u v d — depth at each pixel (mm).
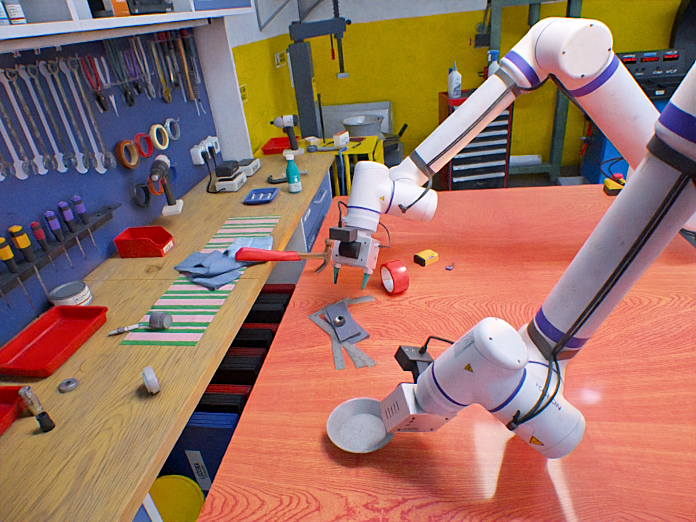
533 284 1437
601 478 862
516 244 1669
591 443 928
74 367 1142
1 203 1252
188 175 2232
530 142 4650
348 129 3508
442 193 2162
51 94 1423
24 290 1271
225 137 2541
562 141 4185
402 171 1454
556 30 1167
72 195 1503
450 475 898
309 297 1500
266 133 3410
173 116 2106
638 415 975
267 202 1978
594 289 755
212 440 1440
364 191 1316
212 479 1548
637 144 1269
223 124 2506
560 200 1963
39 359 1178
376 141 2949
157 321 1219
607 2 3979
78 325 1297
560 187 2085
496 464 909
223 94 2424
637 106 1213
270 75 3512
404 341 1261
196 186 2292
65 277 1470
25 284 1324
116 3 1328
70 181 1495
